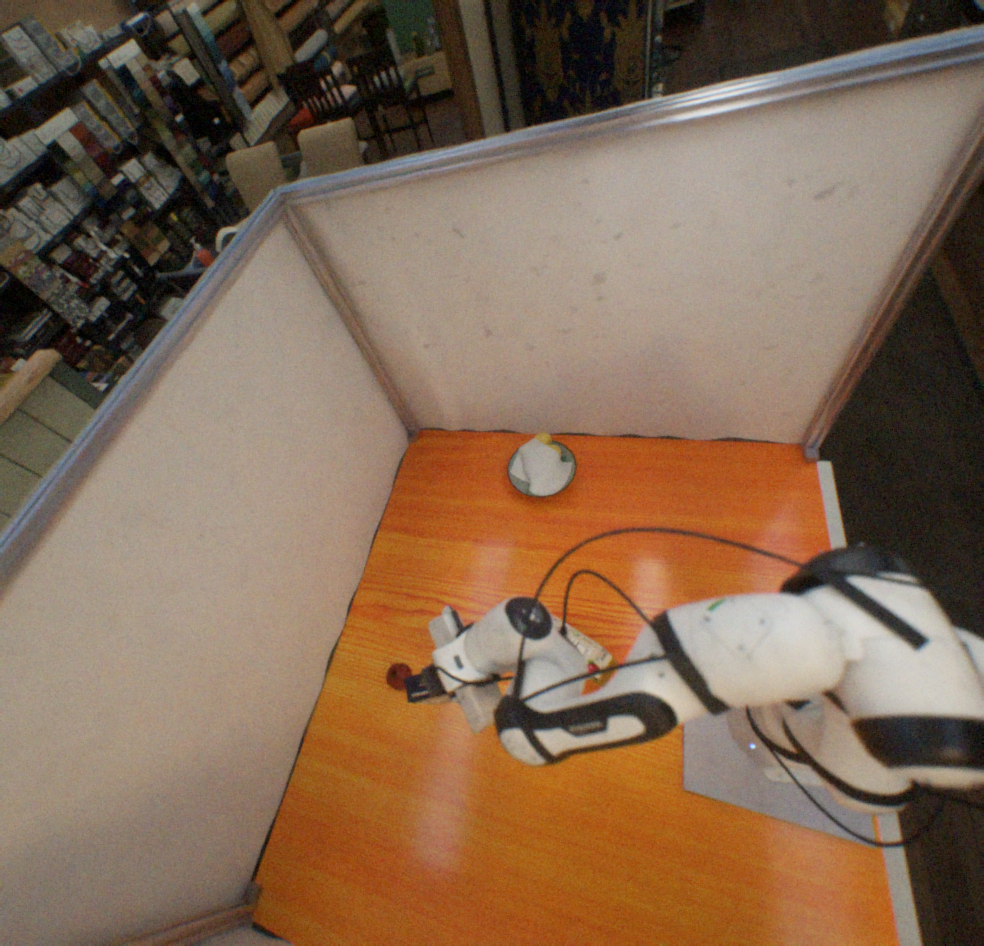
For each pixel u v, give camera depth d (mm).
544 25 1472
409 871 1021
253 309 1015
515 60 1875
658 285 1000
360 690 1274
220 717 990
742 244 879
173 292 4414
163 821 881
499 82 1659
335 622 1355
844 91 641
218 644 973
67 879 733
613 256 972
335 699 1281
